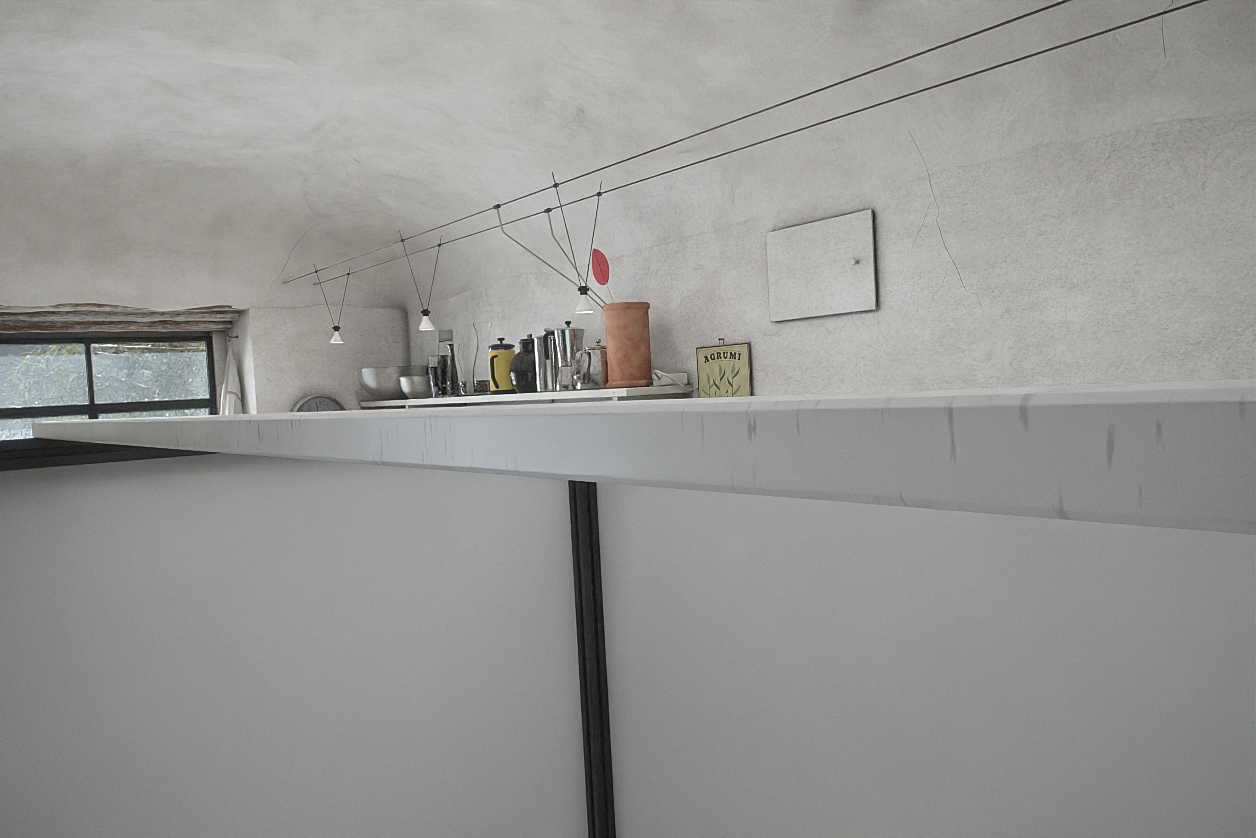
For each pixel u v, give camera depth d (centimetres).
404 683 123.1
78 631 100.9
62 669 100.0
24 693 98.0
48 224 340.8
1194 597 75.0
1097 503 11.6
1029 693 86.6
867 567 100.2
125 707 103.6
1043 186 187.2
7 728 97.1
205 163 337.3
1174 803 77.3
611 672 138.2
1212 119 162.8
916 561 95.3
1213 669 74.3
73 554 100.6
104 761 102.4
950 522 91.9
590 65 234.4
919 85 199.2
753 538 113.3
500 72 243.9
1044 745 85.8
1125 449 11.3
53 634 99.5
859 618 101.5
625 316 271.0
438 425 25.4
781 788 112.4
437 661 125.9
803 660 108.3
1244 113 158.9
